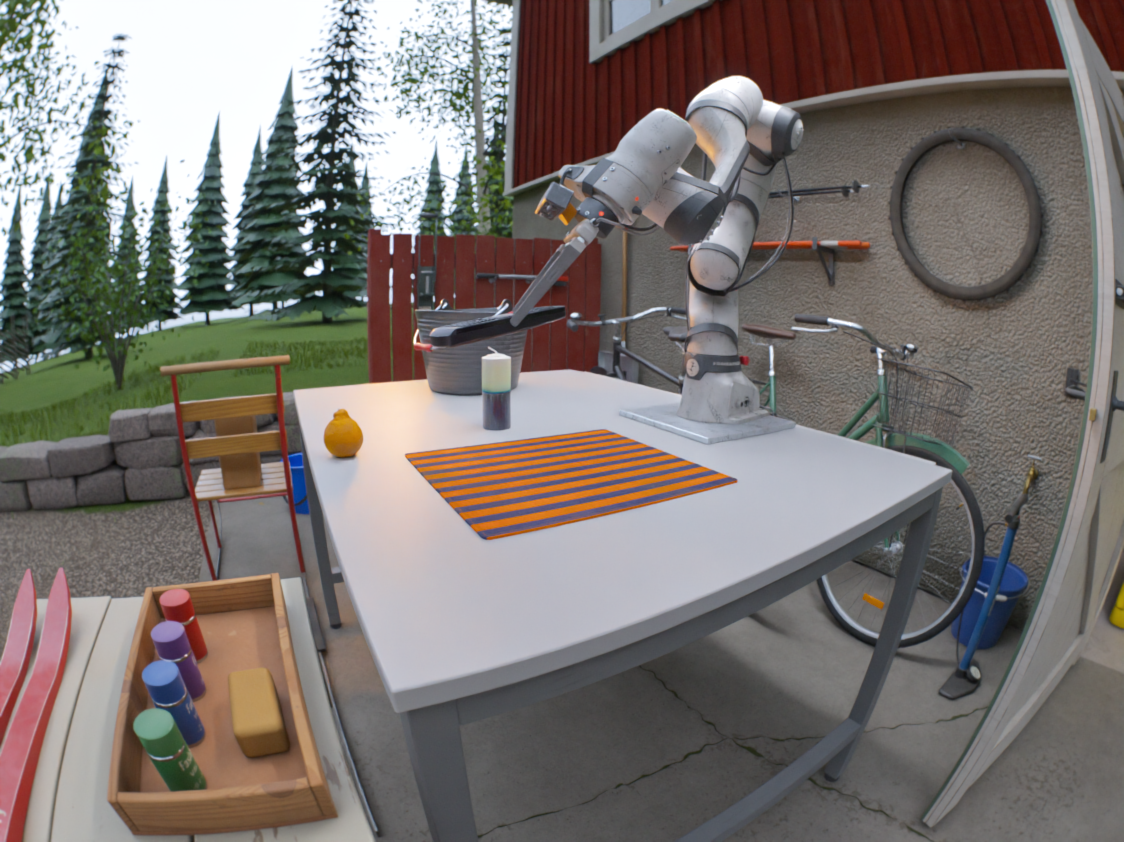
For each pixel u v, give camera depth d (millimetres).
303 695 415
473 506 682
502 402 1074
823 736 1142
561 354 3578
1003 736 743
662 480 792
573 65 3644
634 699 1382
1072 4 385
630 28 2955
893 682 1302
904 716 1142
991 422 1548
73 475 2238
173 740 253
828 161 2046
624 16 3074
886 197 1831
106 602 483
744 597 529
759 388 2602
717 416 1115
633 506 692
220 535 2137
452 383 1430
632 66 3041
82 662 362
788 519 645
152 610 453
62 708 286
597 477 804
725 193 762
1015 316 1417
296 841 255
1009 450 1481
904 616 863
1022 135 1220
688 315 1120
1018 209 1320
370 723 1219
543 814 967
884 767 974
